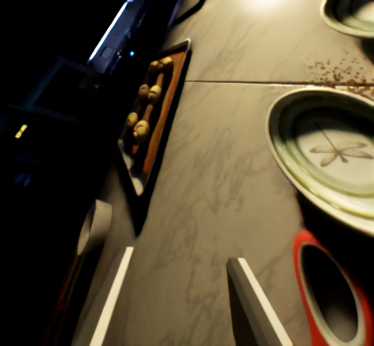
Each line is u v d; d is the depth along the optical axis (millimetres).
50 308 367
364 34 124
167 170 266
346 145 111
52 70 1514
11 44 1910
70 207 1816
